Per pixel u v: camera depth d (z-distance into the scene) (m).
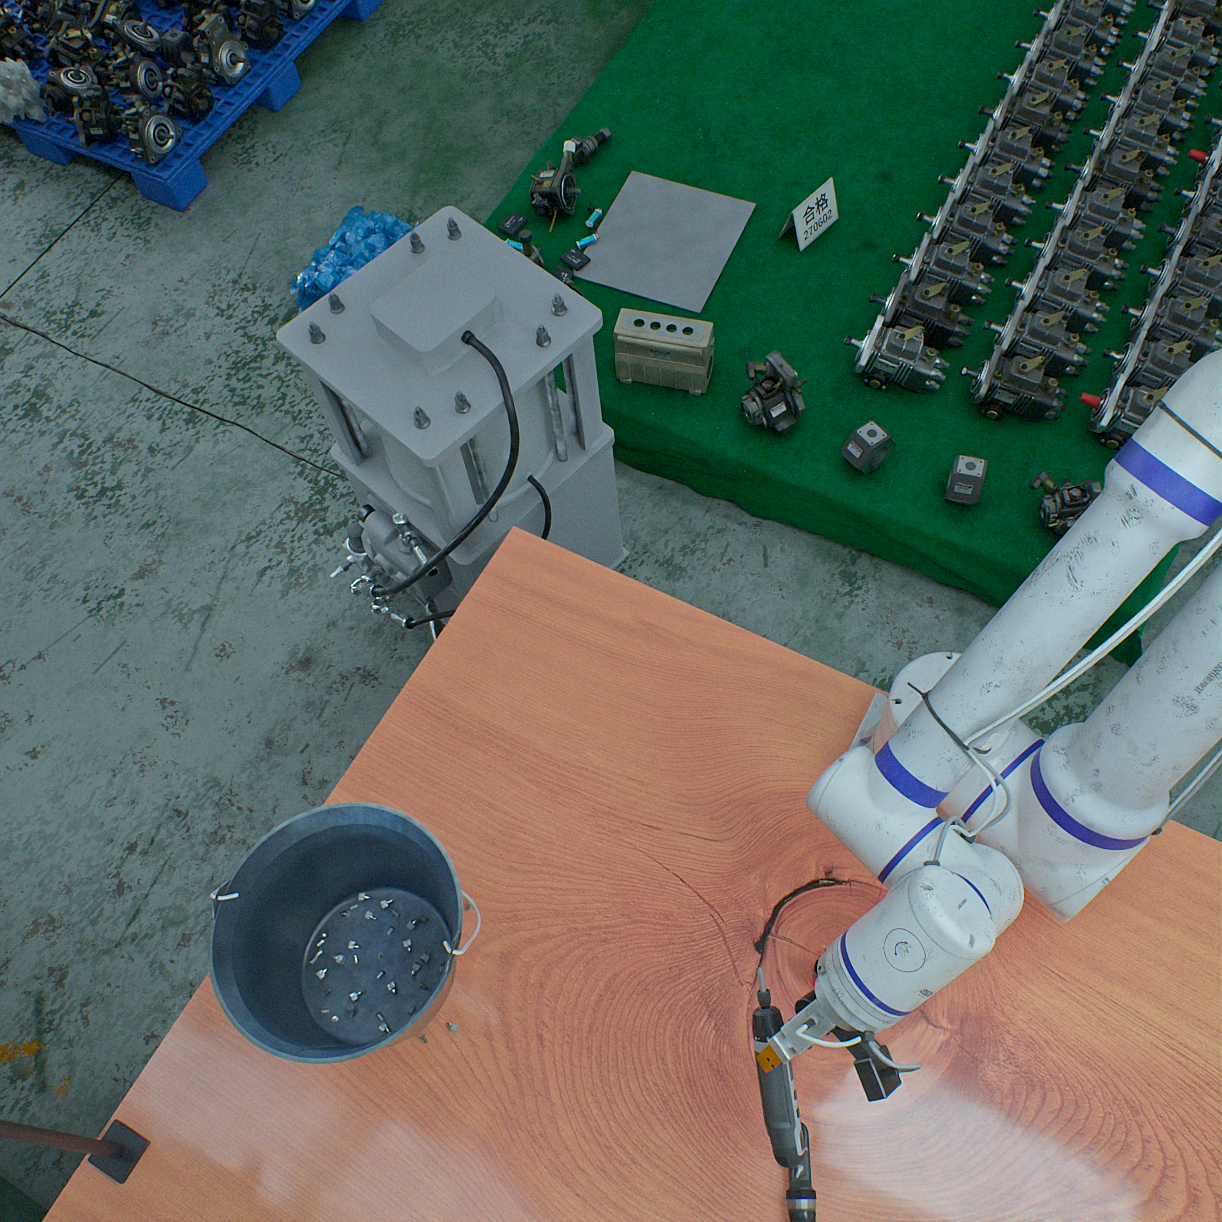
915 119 3.349
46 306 3.392
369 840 1.645
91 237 3.516
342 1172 1.588
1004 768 1.501
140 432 3.153
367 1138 1.606
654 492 2.974
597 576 2.007
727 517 2.926
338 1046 1.600
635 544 2.903
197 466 3.089
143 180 3.494
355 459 2.436
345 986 1.698
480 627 1.972
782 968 1.682
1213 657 1.205
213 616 2.870
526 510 2.380
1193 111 3.307
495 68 3.782
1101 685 2.659
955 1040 1.625
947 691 1.273
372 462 2.459
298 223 3.497
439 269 2.146
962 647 2.721
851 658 2.722
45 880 2.575
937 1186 1.541
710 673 1.907
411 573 2.445
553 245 3.197
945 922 1.150
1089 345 2.931
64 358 3.293
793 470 2.803
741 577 2.842
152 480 3.075
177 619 2.871
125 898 2.546
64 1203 1.586
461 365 2.111
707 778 1.822
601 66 3.759
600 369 2.983
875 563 2.840
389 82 3.778
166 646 2.837
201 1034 1.683
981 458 2.790
